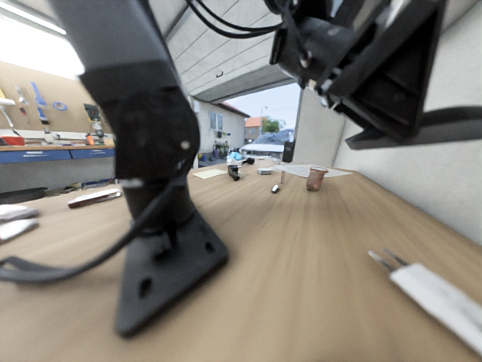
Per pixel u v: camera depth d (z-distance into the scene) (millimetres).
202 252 91
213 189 243
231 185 270
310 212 169
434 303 59
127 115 68
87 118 1639
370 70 86
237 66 1478
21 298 62
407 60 83
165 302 60
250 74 1644
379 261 86
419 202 197
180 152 91
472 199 131
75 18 51
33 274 63
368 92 102
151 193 94
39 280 61
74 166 1643
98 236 110
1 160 961
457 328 52
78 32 53
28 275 62
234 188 253
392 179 280
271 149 3054
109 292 68
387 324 58
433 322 58
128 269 74
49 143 1280
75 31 53
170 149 85
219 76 1654
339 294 72
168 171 91
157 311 58
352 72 93
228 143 7949
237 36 183
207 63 1431
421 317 60
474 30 162
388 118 98
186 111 90
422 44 75
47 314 57
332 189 265
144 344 50
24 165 1312
